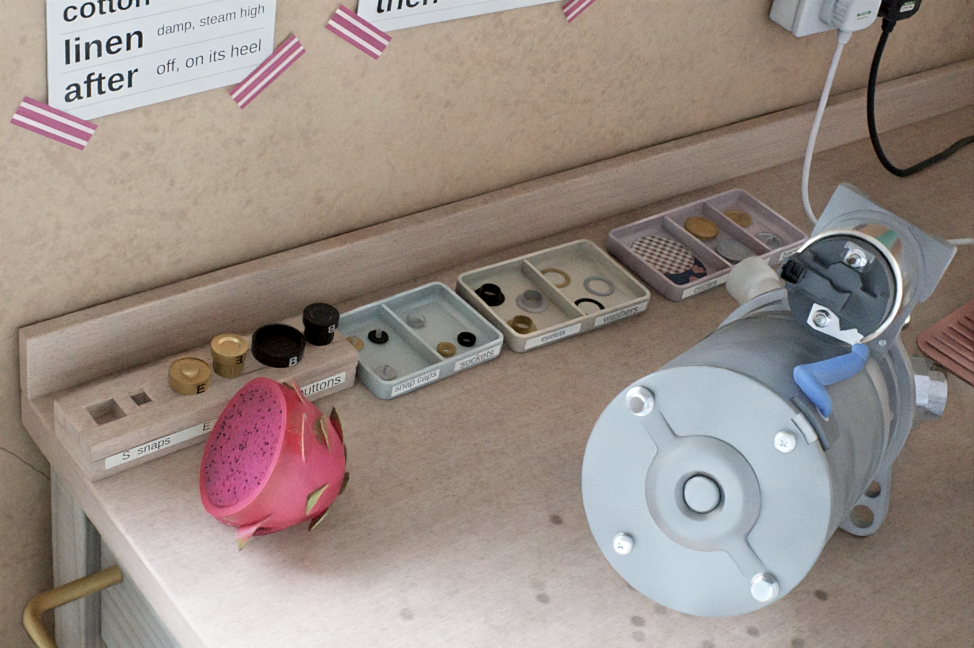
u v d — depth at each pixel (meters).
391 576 0.903
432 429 1.013
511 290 1.144
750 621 0.919
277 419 0.875
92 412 0.940
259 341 1.003
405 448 0.994
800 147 1.375
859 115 1.408
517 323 1.113
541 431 1.028
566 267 1.180
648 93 1.218
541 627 0.890
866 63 1.395
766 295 0.983
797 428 0.751
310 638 0.856
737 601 0.778
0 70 0.839
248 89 0.957
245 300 1.044
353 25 0.980
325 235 1.080
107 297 0.986
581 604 0.909
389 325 1.086
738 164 1.327
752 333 0.854
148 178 0.951
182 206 0.982
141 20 0.877
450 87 1.073
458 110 1.092
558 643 0.882
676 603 0.793
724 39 1.240
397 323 1.077
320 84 0.996
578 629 0.893
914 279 0.847
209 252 1.020
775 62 1.303
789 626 0.921
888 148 1.431
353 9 0.977
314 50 0.976
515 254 1.190
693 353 0.816
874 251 0.804
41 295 0.950
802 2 1.223
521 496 0.975
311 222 1.064
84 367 0.985
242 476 0.881
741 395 0.760
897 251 0.824
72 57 0.862
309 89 0.993
